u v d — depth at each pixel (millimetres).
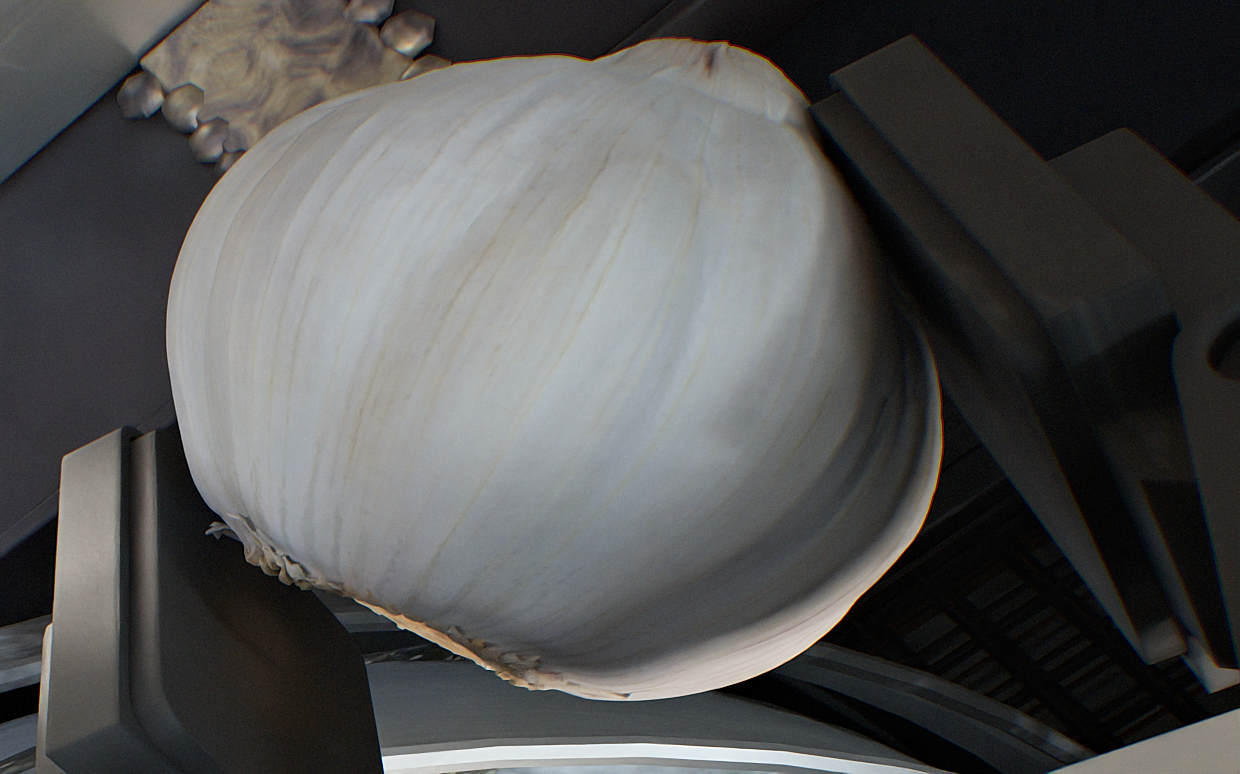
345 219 103
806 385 102
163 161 351
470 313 99
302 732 126
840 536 110
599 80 108
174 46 350
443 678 279
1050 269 90
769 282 102
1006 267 91
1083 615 486
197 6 350
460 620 114
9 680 259
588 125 104
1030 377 91
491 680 279
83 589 118
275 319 106
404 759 229
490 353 99
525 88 105
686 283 100
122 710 106
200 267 118
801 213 105
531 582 109
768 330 102
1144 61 481
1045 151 488
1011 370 92
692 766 236
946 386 131
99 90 357
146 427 338
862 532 111
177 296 120
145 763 107
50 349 354
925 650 504
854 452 106
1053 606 509
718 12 309
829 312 103
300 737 125
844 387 104
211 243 117
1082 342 88
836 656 273
